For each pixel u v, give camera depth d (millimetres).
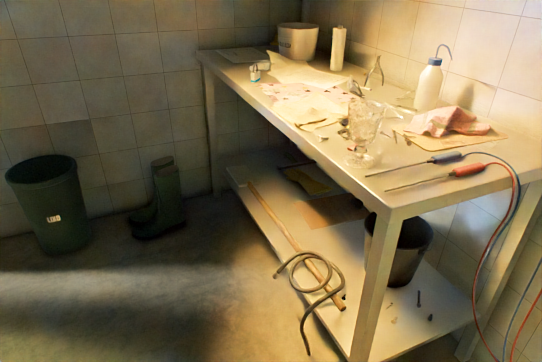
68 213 1828
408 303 1355
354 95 1375
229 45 2034
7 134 1803
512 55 1089
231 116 2247
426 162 913
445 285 1434
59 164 1924
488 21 1133
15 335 1521
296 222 1756
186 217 2225
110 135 2007
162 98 2025
